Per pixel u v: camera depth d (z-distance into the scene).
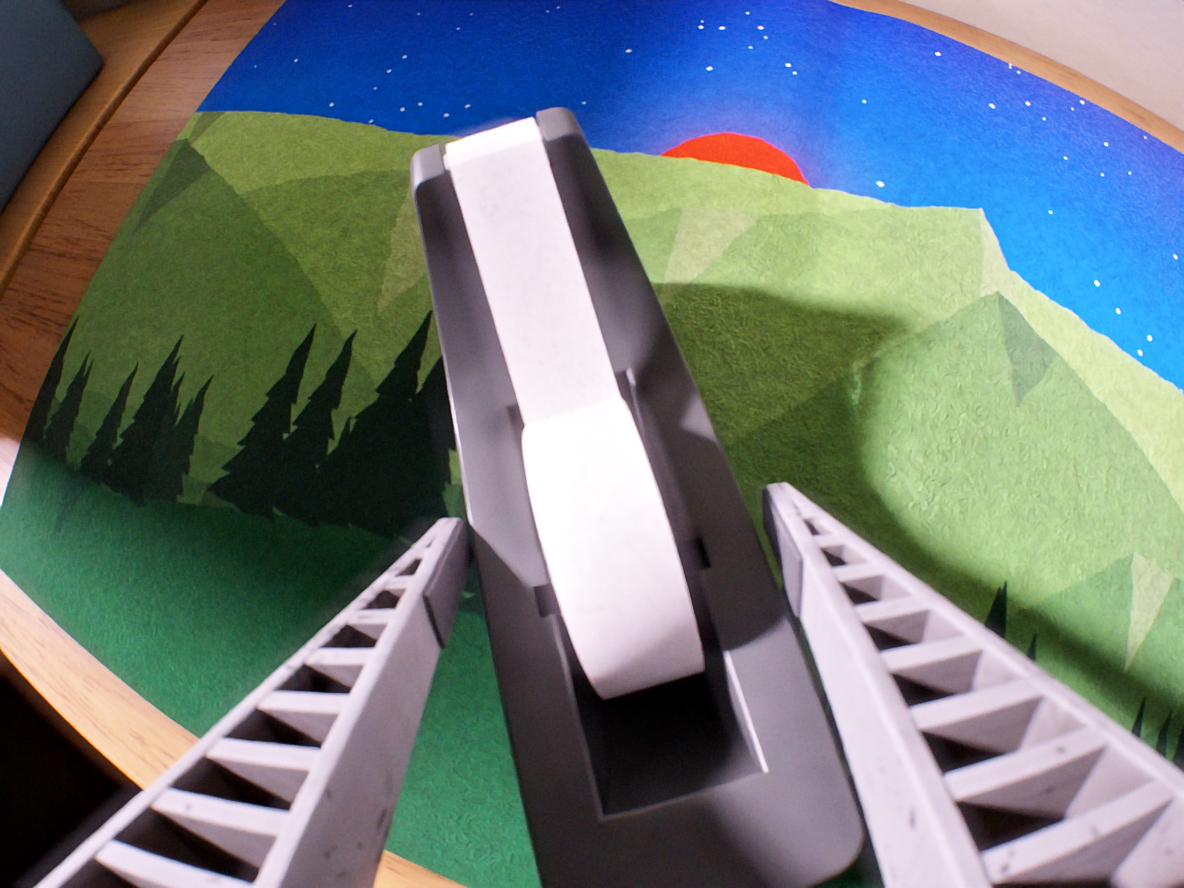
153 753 0.153
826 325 0.166
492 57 0.216
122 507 0.175
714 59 0.202
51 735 0.893
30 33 0.212
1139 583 0.134
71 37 0.244
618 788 0.098
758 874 0.075
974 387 0.154
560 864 0.082
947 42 0.199
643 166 0.190
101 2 0.336
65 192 0.243
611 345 0.133
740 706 0.094
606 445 0.101
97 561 0.171
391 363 0.178
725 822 0.082
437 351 0.178
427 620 0.096
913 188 0.178
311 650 0.081
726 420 0.162
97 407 0.189
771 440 0.159
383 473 0.168
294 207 0.202
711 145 0.189
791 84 0.194
